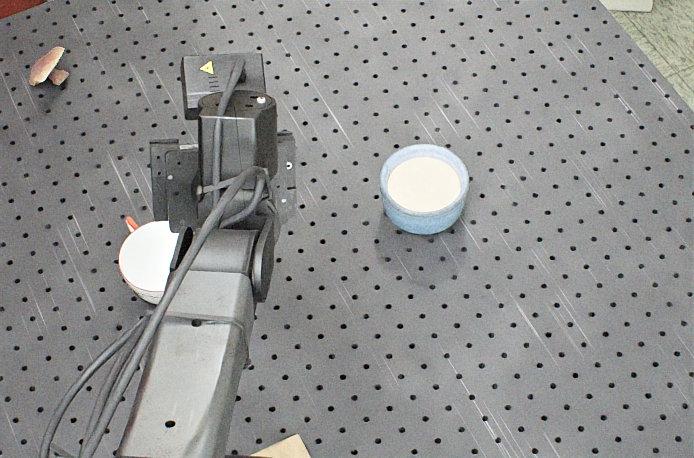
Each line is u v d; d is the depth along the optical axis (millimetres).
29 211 1384
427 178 1346
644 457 1199
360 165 1405
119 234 1363
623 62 1477
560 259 1327
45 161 1422
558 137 1418
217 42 1515
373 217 1365
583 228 1348
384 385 1251
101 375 1267
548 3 1534
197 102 1030
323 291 1314
